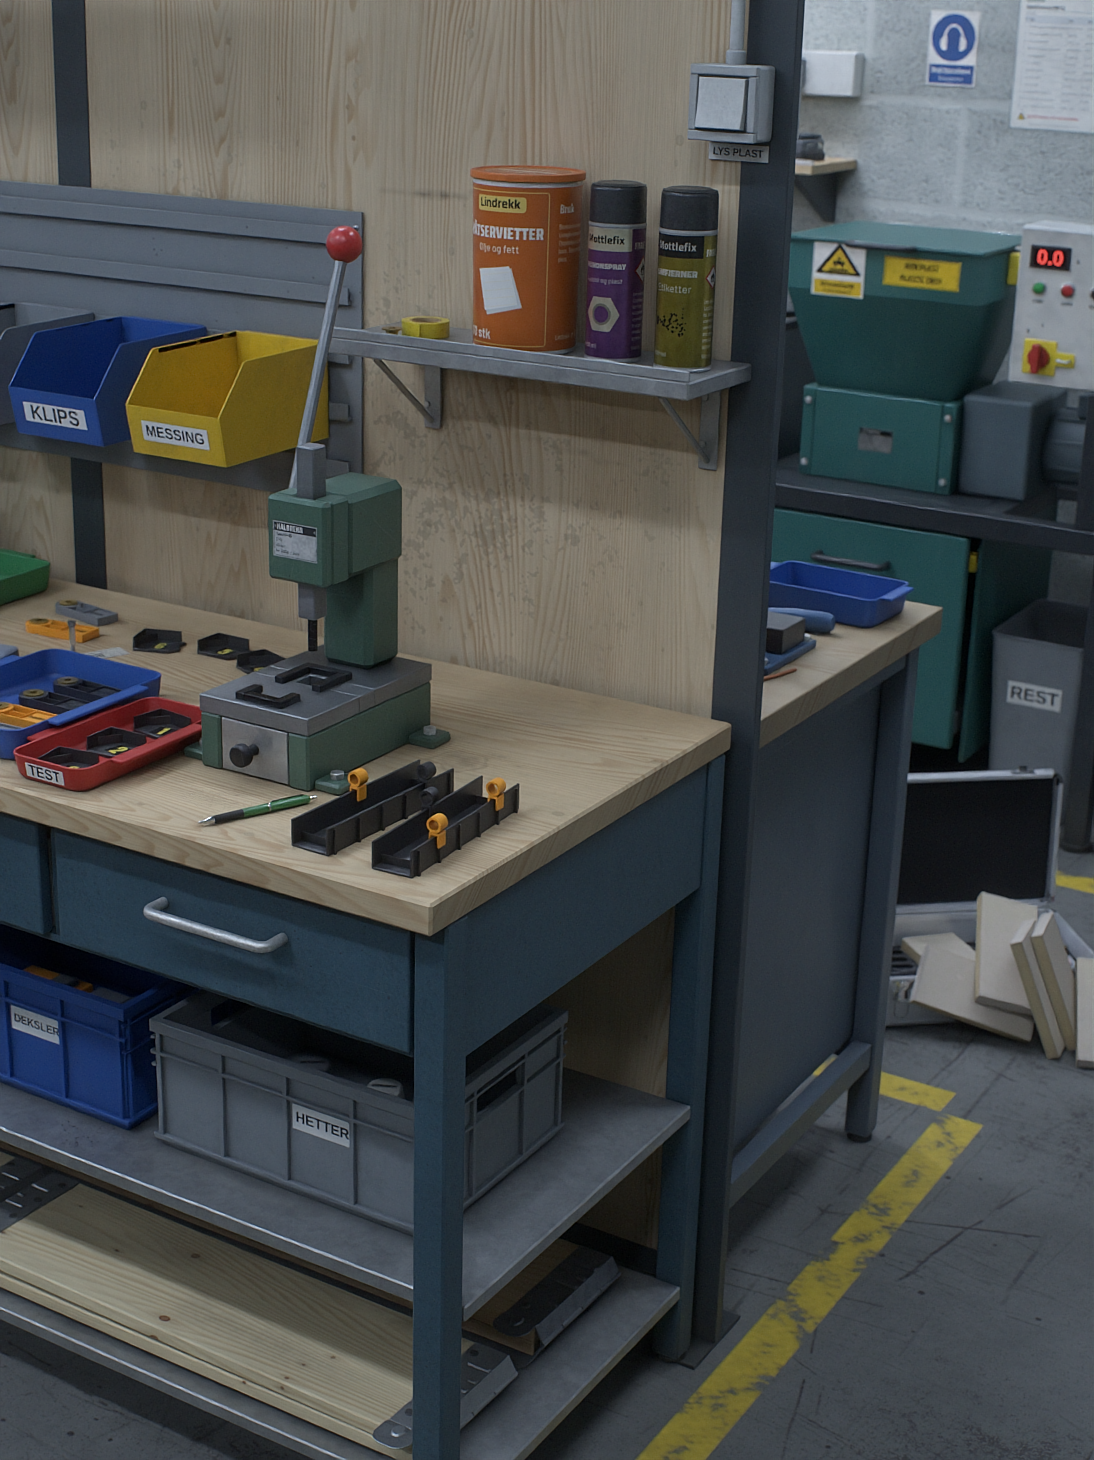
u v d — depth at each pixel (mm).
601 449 2599
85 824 2274
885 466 4711
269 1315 2637
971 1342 2915
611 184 2373
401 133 2622
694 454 2534
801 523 4719
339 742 2358
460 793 2268
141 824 2232
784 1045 3123
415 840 2199
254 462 2865
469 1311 2295
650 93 2435
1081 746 4519
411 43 2579
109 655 2765
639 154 2464
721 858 2669
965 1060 3687
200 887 2253
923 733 4705
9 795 2324
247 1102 2488
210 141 2775
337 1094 2400
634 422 2565
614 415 2576
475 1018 2188
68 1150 2565
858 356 4675
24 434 3084
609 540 2628
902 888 4030
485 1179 2492
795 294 4675
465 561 2749
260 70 2704
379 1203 2422
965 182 5025
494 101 2542
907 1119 3490
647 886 2481
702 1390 2801
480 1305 2315
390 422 2750
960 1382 2830
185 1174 2522
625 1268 2837
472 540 2734
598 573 2650
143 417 2653
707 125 2345
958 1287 3039
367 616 2437
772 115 2360
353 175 2675
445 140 2592
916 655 3160
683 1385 2811
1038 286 4315
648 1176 2870
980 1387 2820
